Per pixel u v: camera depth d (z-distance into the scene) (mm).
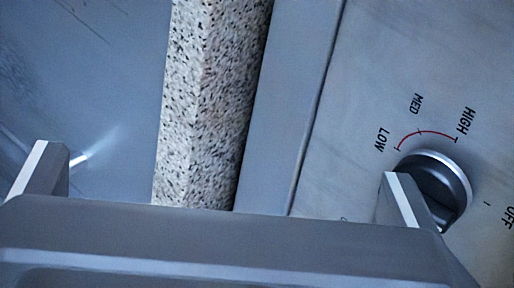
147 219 212
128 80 735
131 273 198
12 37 825
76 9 737
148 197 798
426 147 588
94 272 197
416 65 559
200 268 199
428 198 572
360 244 213
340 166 642
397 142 600
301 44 616
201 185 709
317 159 654
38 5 772
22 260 197
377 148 613
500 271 607
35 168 258
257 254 205
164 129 672
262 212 733
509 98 533
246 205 743
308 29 605
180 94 639
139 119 751
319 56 610
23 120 885
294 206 697
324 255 207
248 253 205
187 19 596
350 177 642
